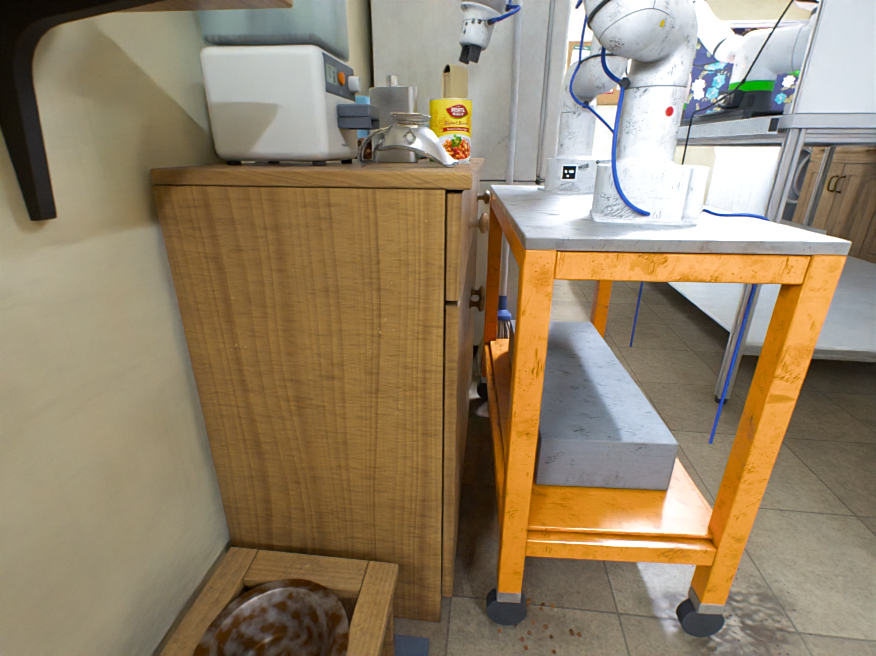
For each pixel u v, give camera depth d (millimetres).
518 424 624
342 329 601
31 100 398
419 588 768
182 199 559
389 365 613
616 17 510
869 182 2716
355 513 721
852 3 1053
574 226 598
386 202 532
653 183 604
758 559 922
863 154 2775
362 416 650
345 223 547
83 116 479
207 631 557
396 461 673
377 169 556
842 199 2920
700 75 2726
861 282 2030
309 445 680
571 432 782
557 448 771
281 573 636
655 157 612
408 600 783
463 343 751
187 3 420
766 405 591
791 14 4069
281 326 610
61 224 460
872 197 2686
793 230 577
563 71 1438
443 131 752
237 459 707
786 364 567
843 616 810
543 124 1509
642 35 517
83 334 491
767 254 526
